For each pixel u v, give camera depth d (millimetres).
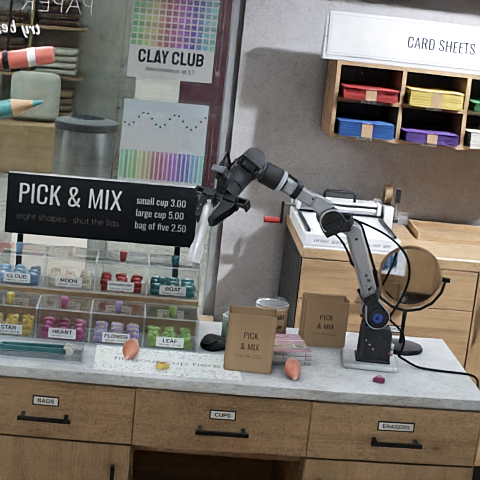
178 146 5023
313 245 4598
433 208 5185
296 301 4630
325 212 3212
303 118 5073
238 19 4992
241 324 3145
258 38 4993
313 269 4587
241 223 5153
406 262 3449
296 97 5053
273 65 5020
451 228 5167
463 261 4619
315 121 5079
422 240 4919
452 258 4648
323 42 4752
